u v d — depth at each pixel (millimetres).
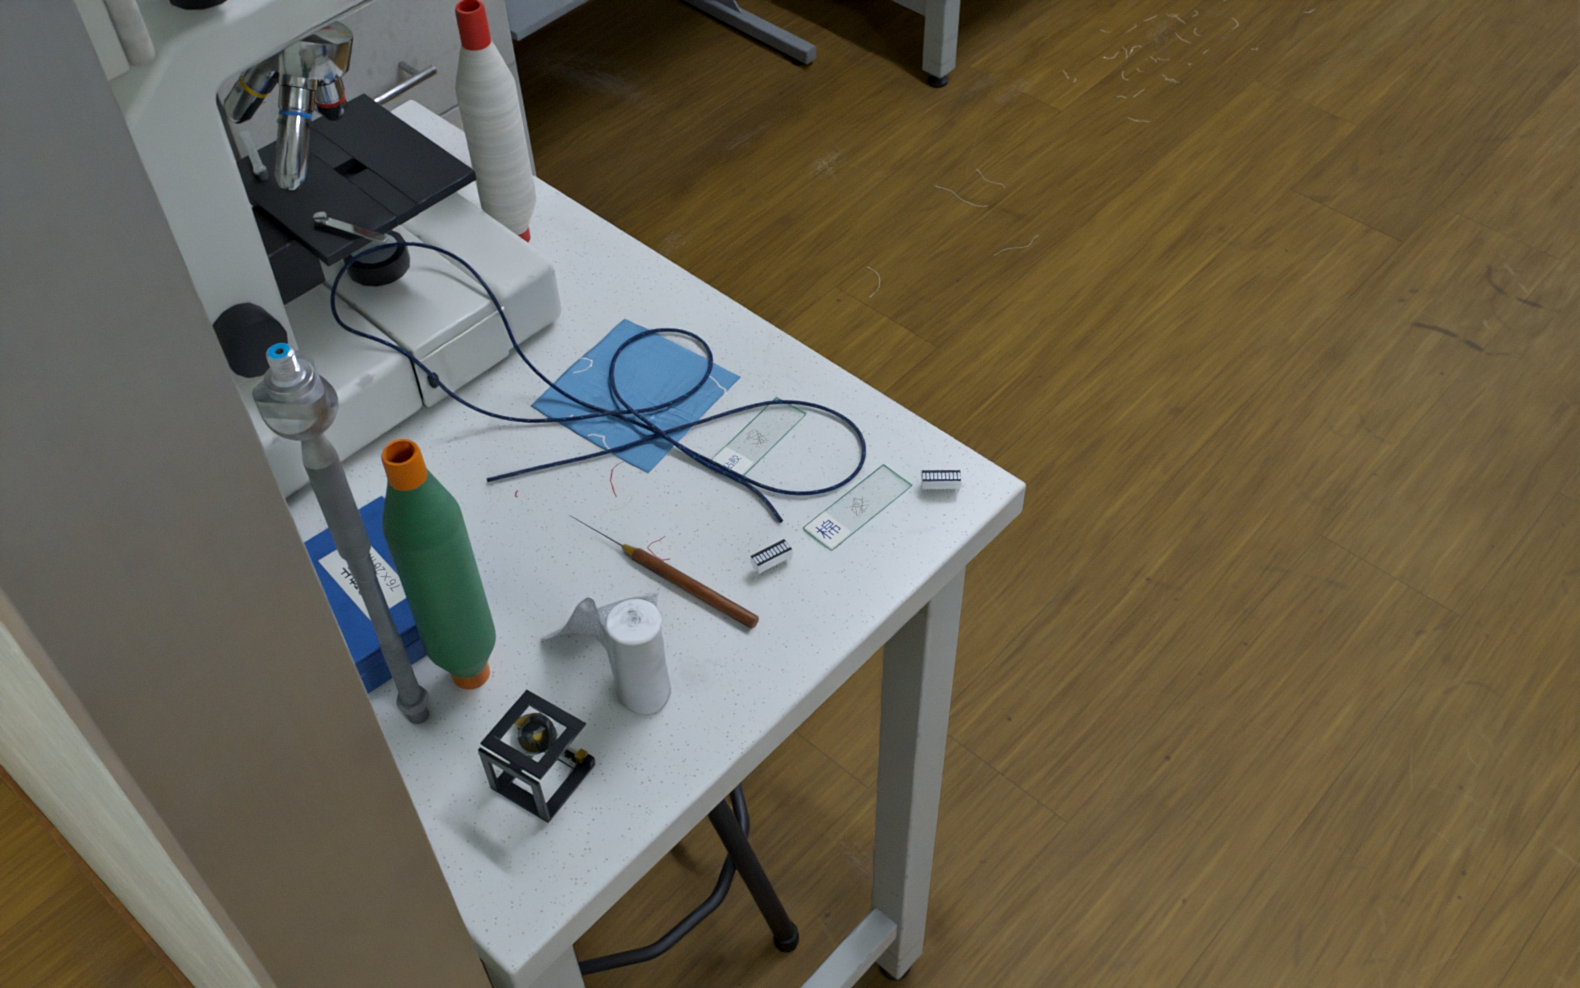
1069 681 1797
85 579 348
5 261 292
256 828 446
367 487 1017
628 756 883
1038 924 1607
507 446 1038
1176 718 1763
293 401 680
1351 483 1983
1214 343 2150
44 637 348
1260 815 1683
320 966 512
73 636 354
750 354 1091
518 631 941
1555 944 1584
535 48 2636
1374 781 1707
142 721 386
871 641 945
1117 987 1562
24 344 305
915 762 1215
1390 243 2277
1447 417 2053
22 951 1607
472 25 1020
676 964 1585
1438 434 2034
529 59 2616
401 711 905
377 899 517
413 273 1059
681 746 887
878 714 1773
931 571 965
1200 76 2550
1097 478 1995
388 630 828
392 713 905
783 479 1015
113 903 1564
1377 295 2206
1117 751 1737
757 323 1111
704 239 2310
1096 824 1679
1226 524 1943
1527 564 1895
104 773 515
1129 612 1859
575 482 1017
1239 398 2082
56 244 299
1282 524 1941
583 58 2615
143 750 392
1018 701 1781
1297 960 1577
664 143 2461
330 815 471
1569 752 1727
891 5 2700
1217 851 1656
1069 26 2649
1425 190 2353
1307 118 2472
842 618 943
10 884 1656
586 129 2488
